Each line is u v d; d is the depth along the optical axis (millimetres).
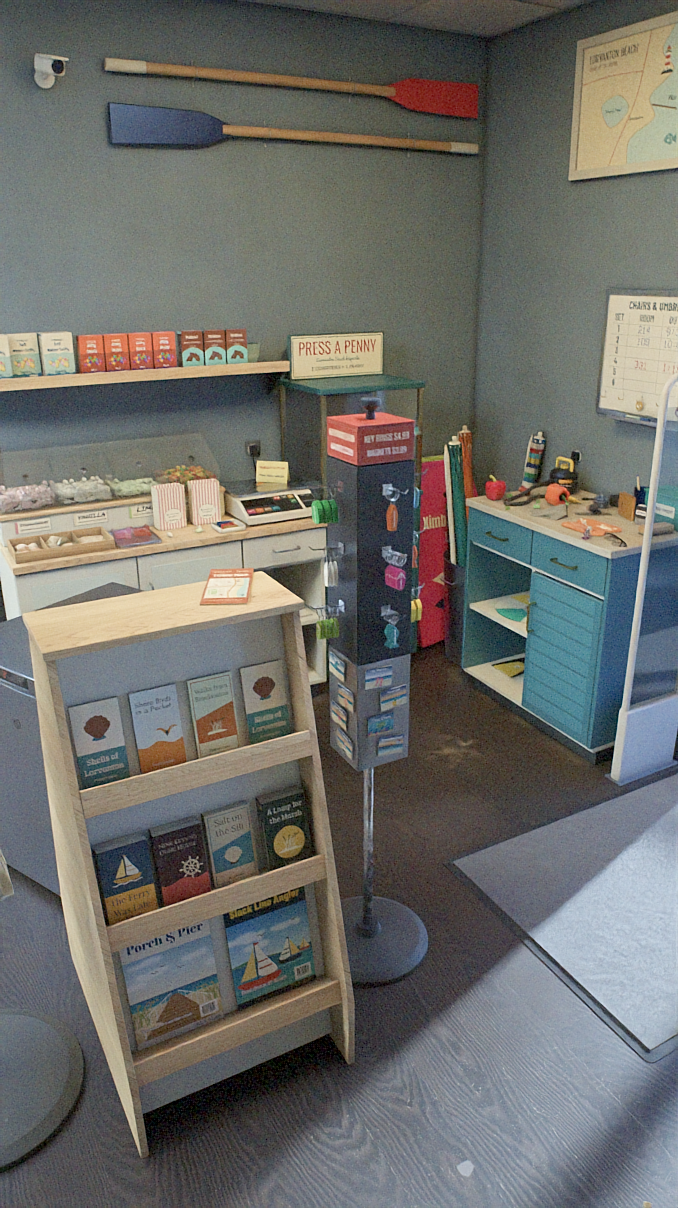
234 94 3317
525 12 3387
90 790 1660
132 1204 1718
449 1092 1970
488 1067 2033
